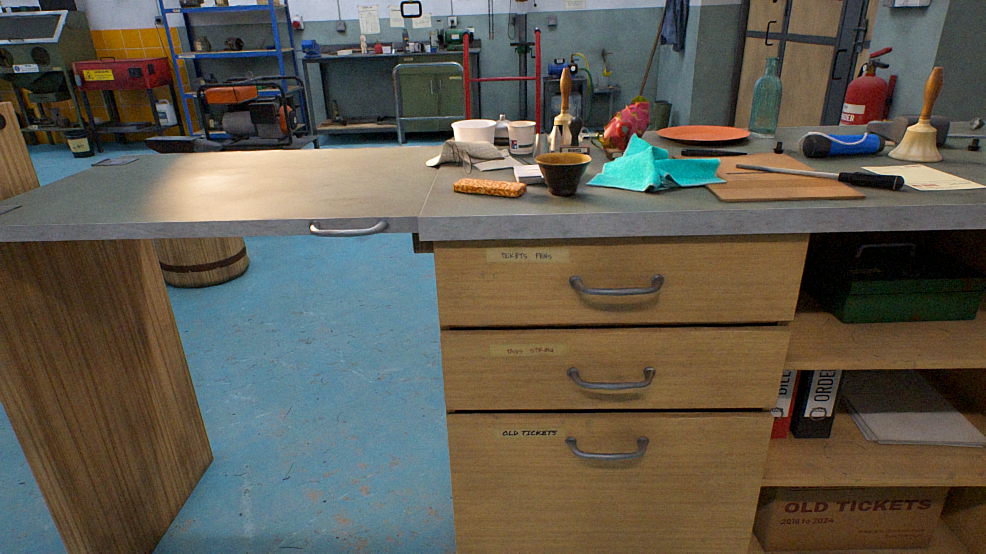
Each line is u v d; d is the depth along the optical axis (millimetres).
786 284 925
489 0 6139
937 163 1054
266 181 1158
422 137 6467
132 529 1426
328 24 6341
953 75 2271
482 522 1152
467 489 1120
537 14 6221
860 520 1280
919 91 2338
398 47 6375
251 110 3982
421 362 2282
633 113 1203
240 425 1968
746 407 1020
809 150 1119
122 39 6481
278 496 1668
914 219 856
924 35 2304
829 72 3696
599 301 950
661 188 967
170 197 1077
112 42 6496
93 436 1300
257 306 2785
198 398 2119
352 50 6310
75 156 6129
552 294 948
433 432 1897
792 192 913
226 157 1379
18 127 1192
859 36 3381
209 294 2929
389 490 1673
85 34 6332
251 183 1148
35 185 1232
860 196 885
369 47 6387
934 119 1150
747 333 962
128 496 1414
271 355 2372
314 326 2582
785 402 1183
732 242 901
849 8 3468
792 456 1170
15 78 6155
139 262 1472
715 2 4941
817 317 1150
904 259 1168
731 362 985
